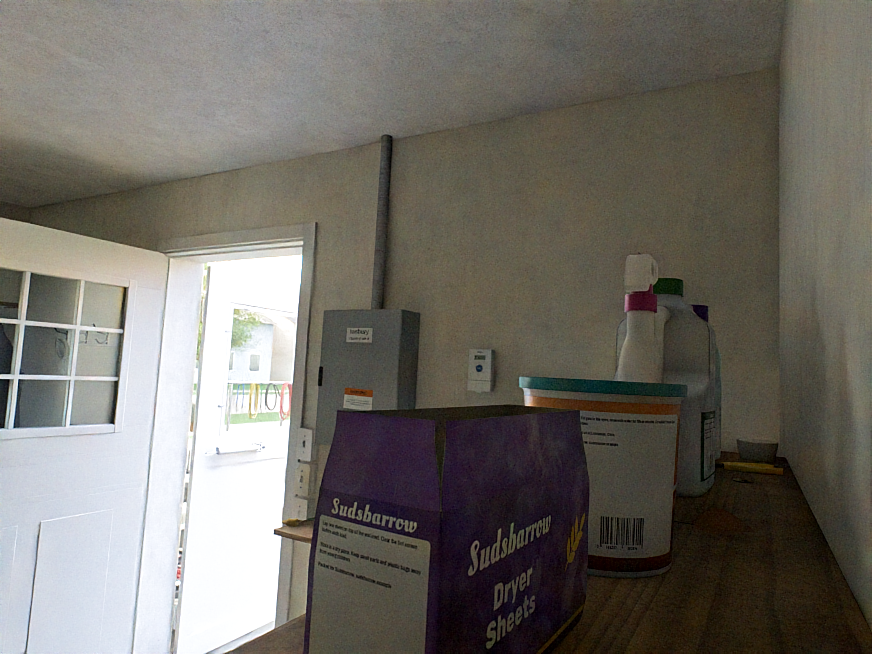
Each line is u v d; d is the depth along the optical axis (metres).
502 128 1.901
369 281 2.109
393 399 1.859
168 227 2.736
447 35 1.452
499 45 1.483
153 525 2.719
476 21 1.388
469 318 1.890
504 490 0.226
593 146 1.741
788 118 1.105
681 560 0.426
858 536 0.366
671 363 0.734
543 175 1.812
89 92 1.869
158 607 2.743
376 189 2.137
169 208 2.747
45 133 2.237
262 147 2.265
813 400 0.637
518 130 1.871
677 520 0.552
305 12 1.388
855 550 0.376
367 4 1.345
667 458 0.394
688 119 1.612
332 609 0.206
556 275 1.757
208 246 2.559
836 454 0.462
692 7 1.296
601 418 0.385
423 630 0.185
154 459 2.711
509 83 1.673
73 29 1.512
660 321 0.705
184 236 2.649
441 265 1.964
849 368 0.402
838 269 0.455
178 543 2.852
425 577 0.187
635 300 0.592
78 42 1.573
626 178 1.681
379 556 0.197
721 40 1.413
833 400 0.480
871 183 0.329
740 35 1.389
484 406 0.324
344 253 2.182
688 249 1.577
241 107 1.921
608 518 0.380
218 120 2.034
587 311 1.698
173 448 2.812
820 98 0.580
